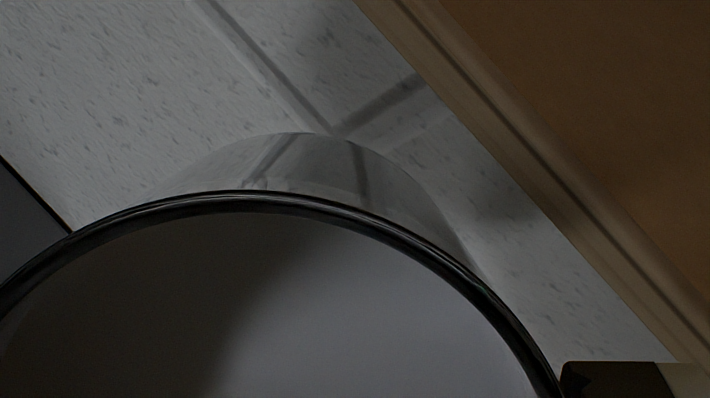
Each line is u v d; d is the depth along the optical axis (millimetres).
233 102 401
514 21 293
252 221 188
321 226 188
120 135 453
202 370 190
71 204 508
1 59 470
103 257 188
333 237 188
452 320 189
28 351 190
